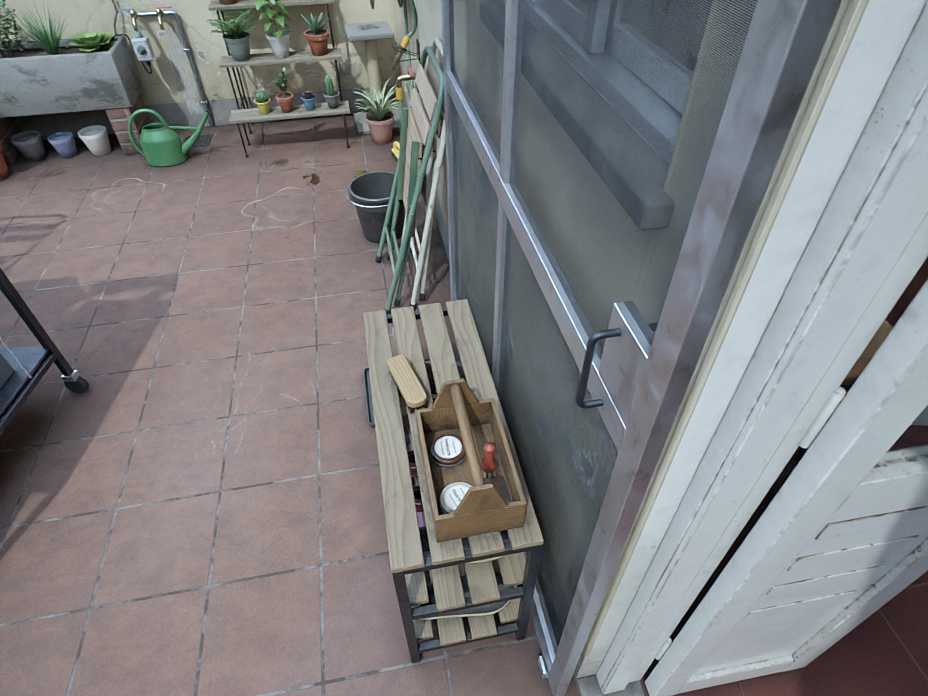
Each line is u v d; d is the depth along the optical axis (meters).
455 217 1.893
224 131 3.612
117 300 2.420
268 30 3.169
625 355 0.656
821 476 0.684
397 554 1.060
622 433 0.698
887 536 0.893
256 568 1.581
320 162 3.300
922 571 1.007
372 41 3.315
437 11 1.959
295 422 1.945
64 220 2.876
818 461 0.686
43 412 1.986
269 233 2.776
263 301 2.407
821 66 0.410
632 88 0.576
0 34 2.936
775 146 0.397
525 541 1.076
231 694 1.361
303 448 1.868
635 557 0.938
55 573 1.576
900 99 0.408
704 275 0.473
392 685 1.372
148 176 3.198
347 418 1.956
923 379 0.563
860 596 1.093
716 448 0.711
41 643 1.447
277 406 1.996
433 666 1.401
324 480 1.781
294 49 3.460
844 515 0.770
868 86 0.418
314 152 3.392
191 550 1.620
